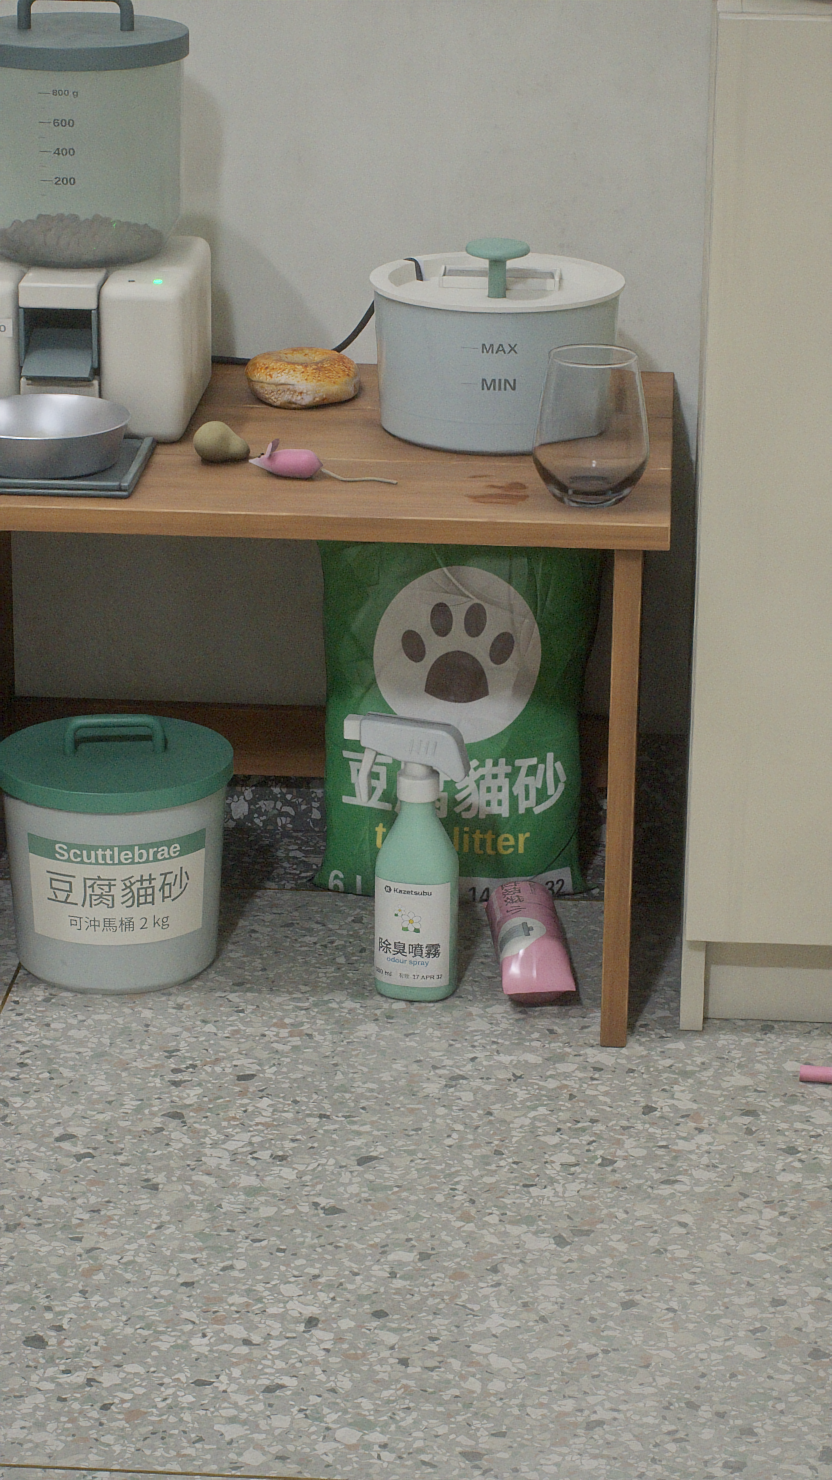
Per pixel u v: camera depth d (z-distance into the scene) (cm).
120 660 329.4
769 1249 259.1
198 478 284.5
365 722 292.8
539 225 314.3
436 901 294.9
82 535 325.9
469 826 313.5
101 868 294.0
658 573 323.5
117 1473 230.2
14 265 296.3
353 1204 264.8
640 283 315.3
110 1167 269.9
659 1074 285.9
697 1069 286.8
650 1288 253.6
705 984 294.8
